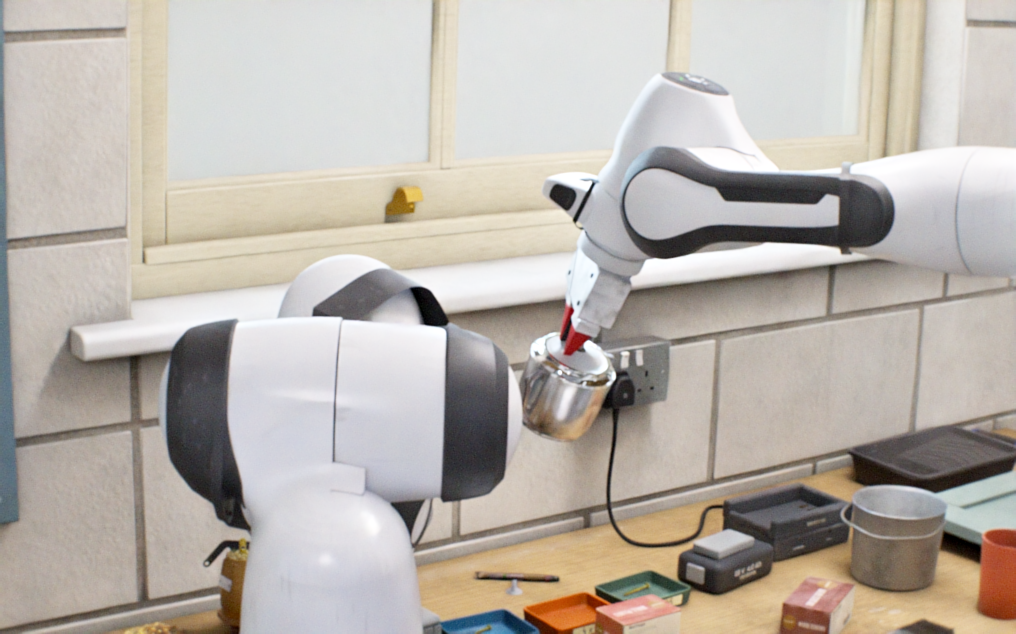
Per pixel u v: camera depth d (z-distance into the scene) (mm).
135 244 1979
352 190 2162
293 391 974
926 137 2716
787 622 1999
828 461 2641
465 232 2249
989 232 1354
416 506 1379
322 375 977
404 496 1009
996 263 1369
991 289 2800
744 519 2283
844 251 1417
